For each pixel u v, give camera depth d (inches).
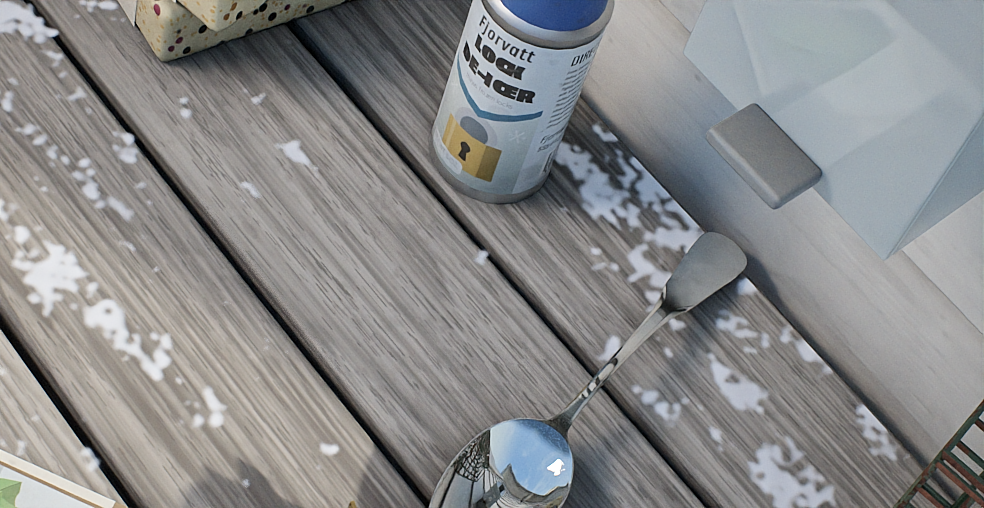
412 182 29.12
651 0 30.03
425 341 27.41
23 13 29.31
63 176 27.64
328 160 28.99
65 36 29.38
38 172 27.58
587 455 26.89
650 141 31.17
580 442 26.99
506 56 26.63
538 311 28.59
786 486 27.34
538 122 27.71
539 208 29.40
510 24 26.13
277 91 29.58
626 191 30.03
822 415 28.28
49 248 26.82
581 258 29.00
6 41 28.91
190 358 26.30
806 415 28.21
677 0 28.96
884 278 28.32
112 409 25.53
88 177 27.74
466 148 28.45
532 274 28.60
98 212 27.41
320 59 30.55
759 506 27.04
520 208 29.31
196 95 29.15
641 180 30.24
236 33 29.73
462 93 27.86
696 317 28.84
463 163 28.72
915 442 29.05
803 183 20.80
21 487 24.35
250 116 29.15
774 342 28.90
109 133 28.32
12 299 26.18
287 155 28.86
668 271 29.25
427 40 30.98
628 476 26.83
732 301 29.19
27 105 28.27
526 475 26.21
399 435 26.36
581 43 26.39
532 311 28.20
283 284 27.42
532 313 28.16
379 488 25.78
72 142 28.05
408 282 27.97
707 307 29.01
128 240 27.24
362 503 25.58
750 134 21.04
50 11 29.52
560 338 28.43
